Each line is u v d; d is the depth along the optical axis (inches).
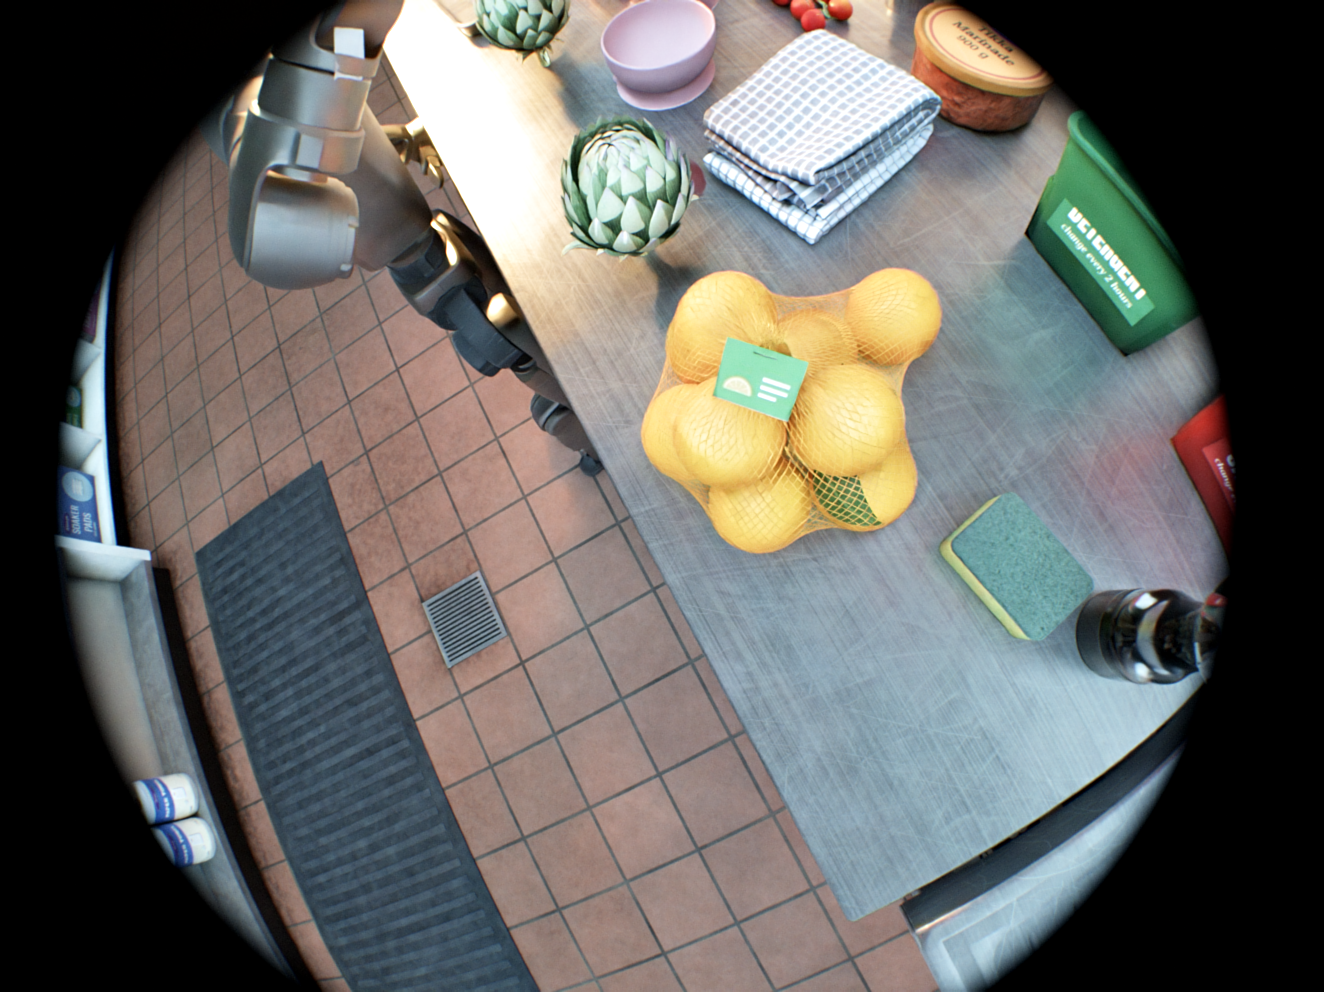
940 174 17.52
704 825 47.17
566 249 17.56
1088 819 13.21
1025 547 13.69
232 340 71.22
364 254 22.62
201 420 69.53
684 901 46.11
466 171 21.78
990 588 13.71
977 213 16.98
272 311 70.44
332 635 58.22
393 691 55.45
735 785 47.35
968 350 16.21
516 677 53.30
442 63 23.84
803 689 15.34
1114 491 14.51
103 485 66.21
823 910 43.64
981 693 14.32
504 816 50.83
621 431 18.00
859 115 15.54
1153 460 14.38
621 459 17.81
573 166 15.65
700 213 19.04
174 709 55.05
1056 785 13.37
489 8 18.13
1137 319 13.34
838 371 11.25
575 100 21.41
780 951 43.57
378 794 53.55
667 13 19.70
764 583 16.13
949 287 16.70
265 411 66.95
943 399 16.09
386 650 56.54
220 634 61.66
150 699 56.17
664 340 18.33
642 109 20.59
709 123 17.29
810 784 14.79
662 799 48.34
